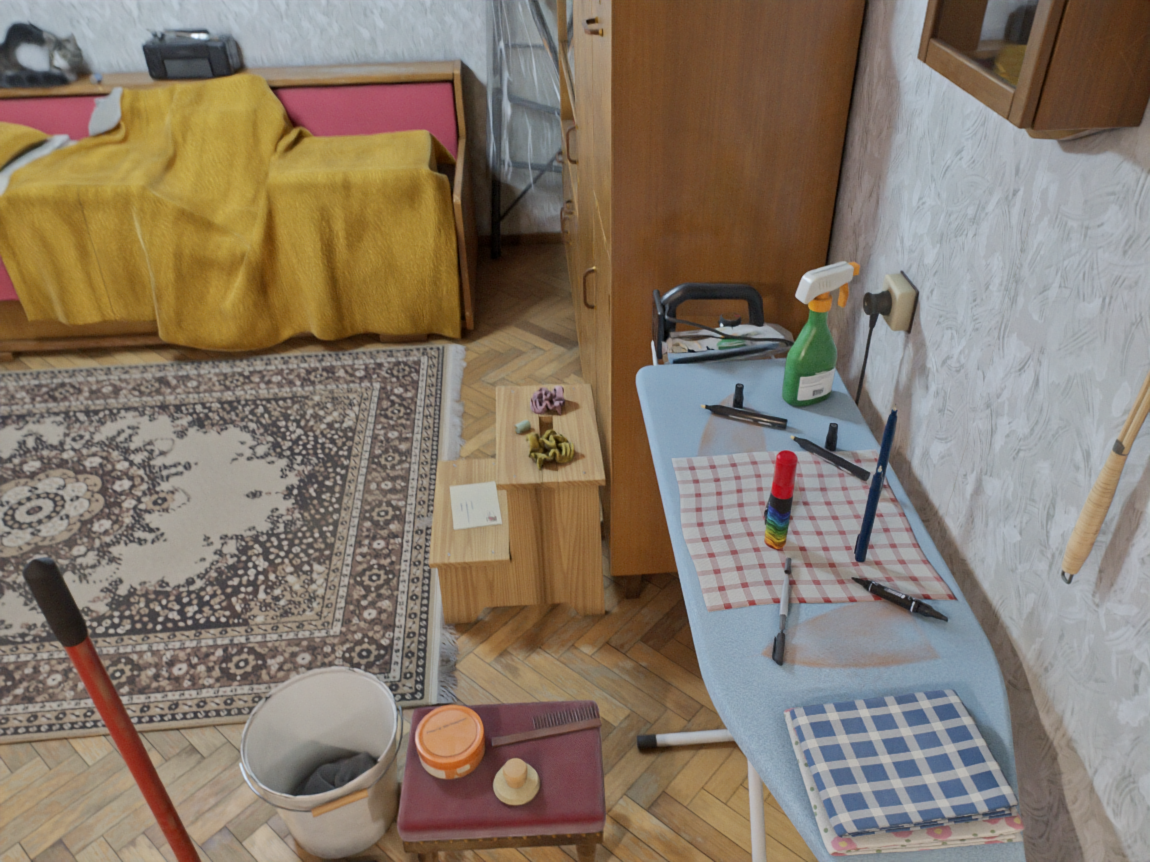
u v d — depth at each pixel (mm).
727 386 1491
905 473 1400
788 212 1625
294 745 1812
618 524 2034
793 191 1602
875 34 1416
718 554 1173
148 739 1959
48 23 3312
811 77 1489
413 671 2085
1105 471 856
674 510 1246
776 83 1490
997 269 1090
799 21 1436
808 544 1186
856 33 1453
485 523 2164
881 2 1386
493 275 3728
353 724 1851
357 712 1831
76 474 2698
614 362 1783
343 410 2944
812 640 1057
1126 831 905
